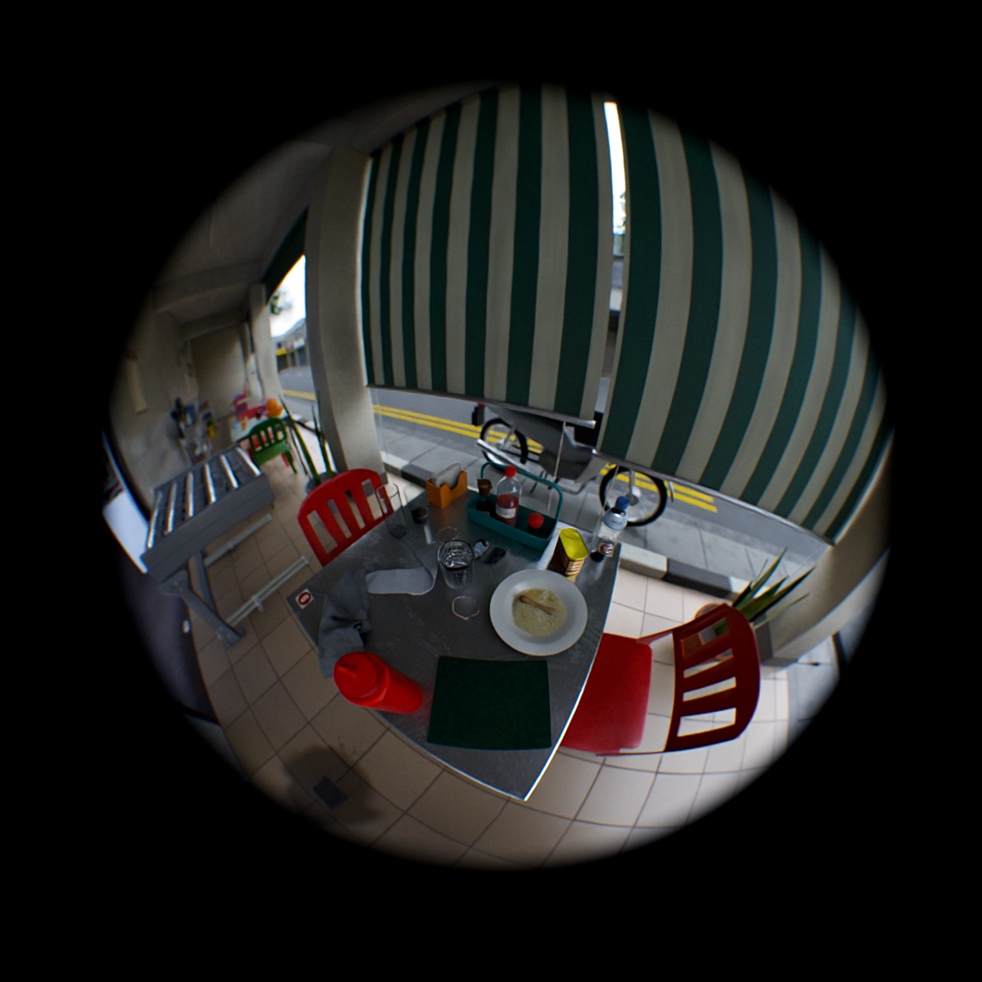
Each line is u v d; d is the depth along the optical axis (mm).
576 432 1597
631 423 856
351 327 1280
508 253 734
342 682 160
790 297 243
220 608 714
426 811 247
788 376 390
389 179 628
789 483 517
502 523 647
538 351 908
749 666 211
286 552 1285
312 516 1647
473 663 366
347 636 351
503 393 1087
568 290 716
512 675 347
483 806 299
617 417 876
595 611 468
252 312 2000
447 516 735
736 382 544
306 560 1237
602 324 728
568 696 307
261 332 2318
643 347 697
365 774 338
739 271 335
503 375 1042
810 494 447
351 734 488
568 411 973
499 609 464
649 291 577
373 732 530
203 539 534
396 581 511
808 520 472
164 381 992
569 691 316
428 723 255
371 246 961
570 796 319
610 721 401
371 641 377
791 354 345
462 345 1063
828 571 346
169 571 314
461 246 784
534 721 266
